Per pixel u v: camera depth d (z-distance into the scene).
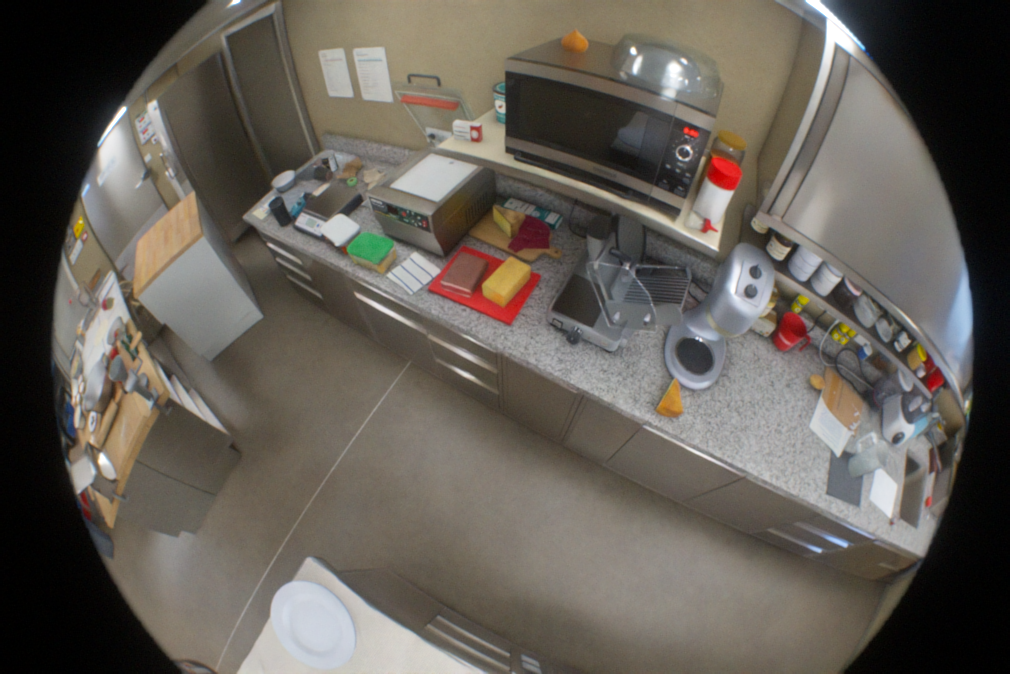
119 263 2.467
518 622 1.559
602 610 1.583
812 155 0.588
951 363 0.535
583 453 1.864
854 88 0.358
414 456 1.996
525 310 1.388
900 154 0.368
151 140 2.185
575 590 1.644
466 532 1.798
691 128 0.668
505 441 2.051
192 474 1.546
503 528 1.812
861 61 0.264
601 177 0.906
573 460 1.998
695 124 0.653
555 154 0.917
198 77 1.504
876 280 0.658
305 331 2.395
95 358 1.237
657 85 0.688
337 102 1.704
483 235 1.559
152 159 2.365
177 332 1.884
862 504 0.954
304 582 0.851
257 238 2.911
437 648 0.820
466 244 1.557
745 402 1.204
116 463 0.961
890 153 0.397
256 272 2.692
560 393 1.445
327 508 1.820
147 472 1.196
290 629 0.776
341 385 2.199
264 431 2.022
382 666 0.772
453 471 1.961
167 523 1.360
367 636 0.819
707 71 0.837
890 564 1.004
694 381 1.210
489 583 1.664
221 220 2.568
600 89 0.703
